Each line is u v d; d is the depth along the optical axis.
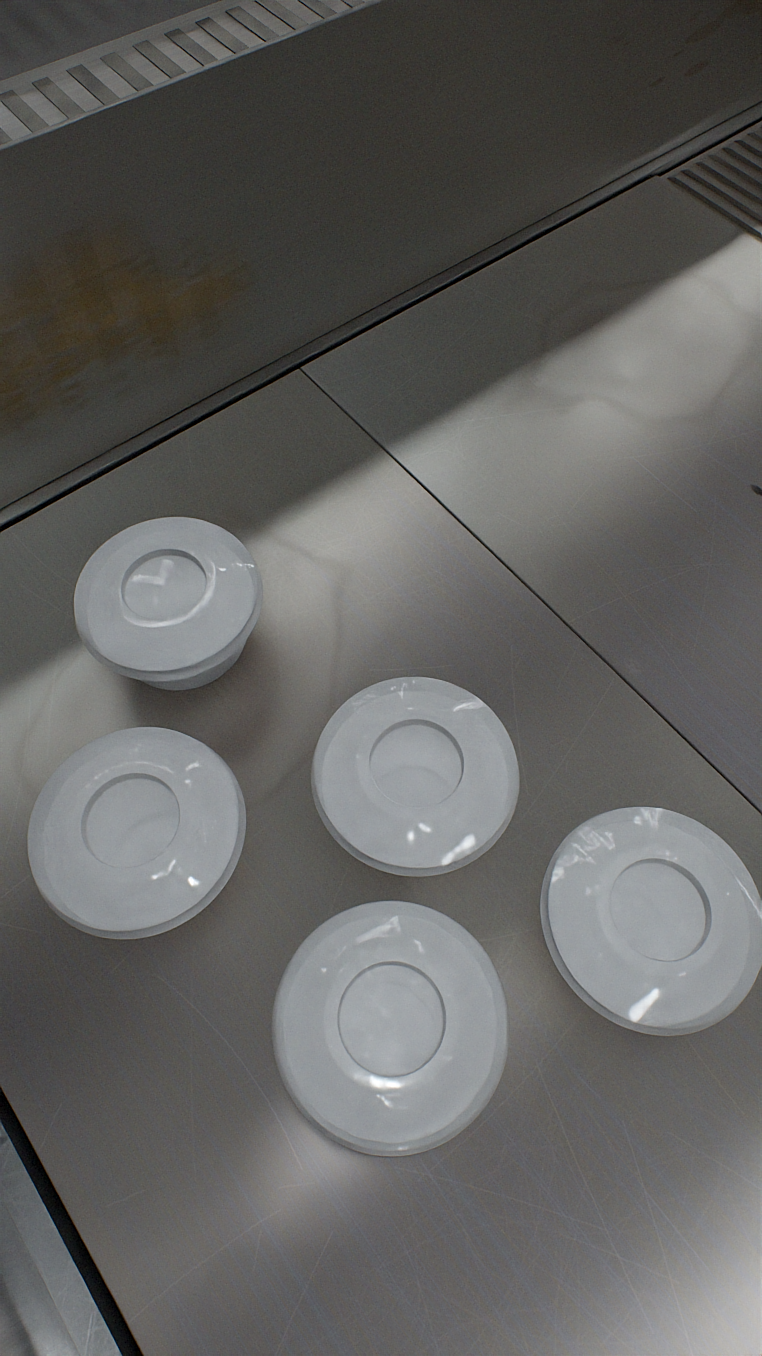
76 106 0.464
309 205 0.526
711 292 0.654
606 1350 0.345
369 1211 0.366
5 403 0.486
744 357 0.620
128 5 0.491
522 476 0.563
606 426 0.585
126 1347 0.347
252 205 0.499
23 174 0.403
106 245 0.457
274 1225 0.363
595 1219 0.366
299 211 0.524
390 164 0.544
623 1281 0.356
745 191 0.718
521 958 0.418
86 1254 0.369
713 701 0.487
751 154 0.748
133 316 0.499
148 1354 0.342
